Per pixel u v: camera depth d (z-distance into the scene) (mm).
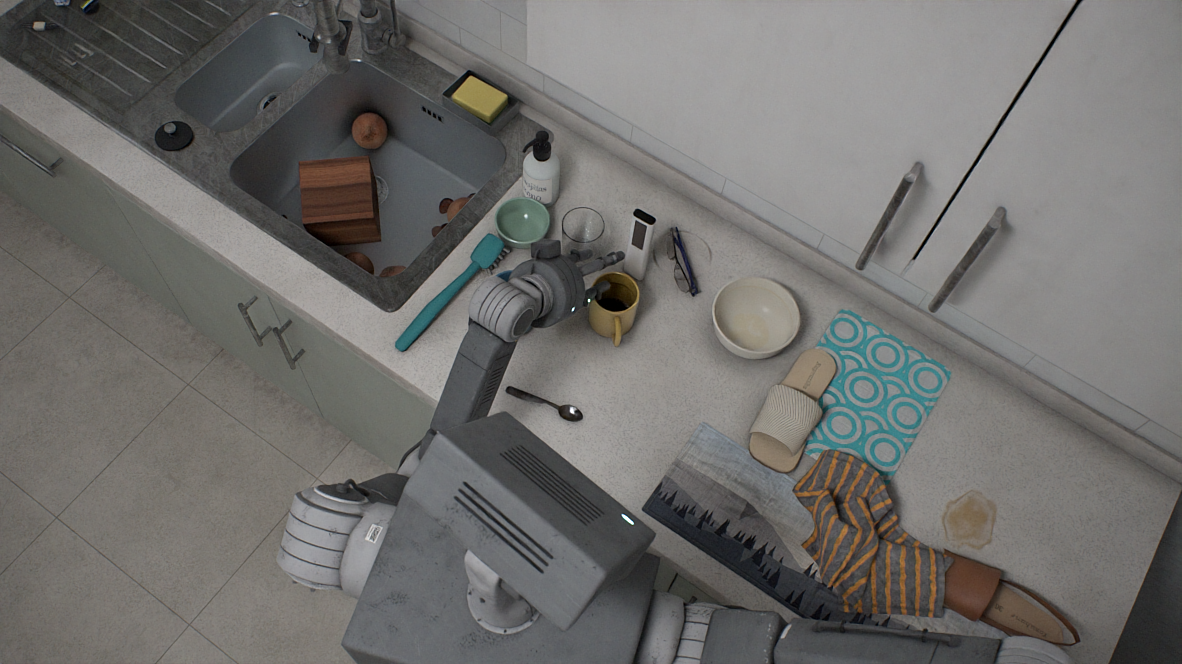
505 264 1783
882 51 944
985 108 923
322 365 2092
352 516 1106
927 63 924
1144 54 794
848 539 1504
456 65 1993
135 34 1996
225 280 2043
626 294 1718
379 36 1939
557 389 1675
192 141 1872
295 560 1099
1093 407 1648
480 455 852
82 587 2367
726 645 1042
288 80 2122
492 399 1425
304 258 1769
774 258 1817
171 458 2526
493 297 1323
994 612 1523
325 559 1097
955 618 1528
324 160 1913
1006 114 940
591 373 1692
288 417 2593
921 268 1139
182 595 2370
